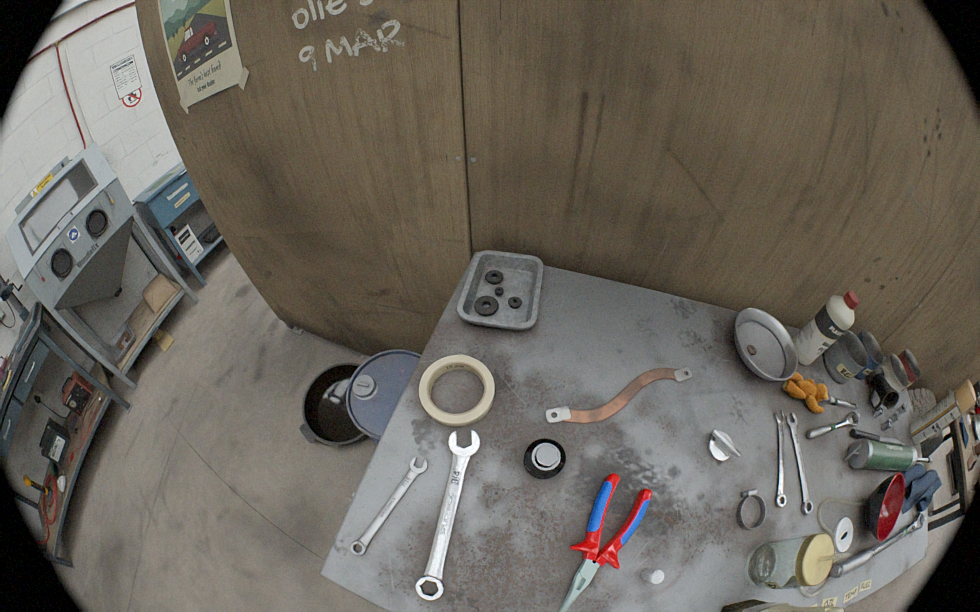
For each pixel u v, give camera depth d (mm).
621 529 270
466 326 486
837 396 339
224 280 1774
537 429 374
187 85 439
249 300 1640
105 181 718
